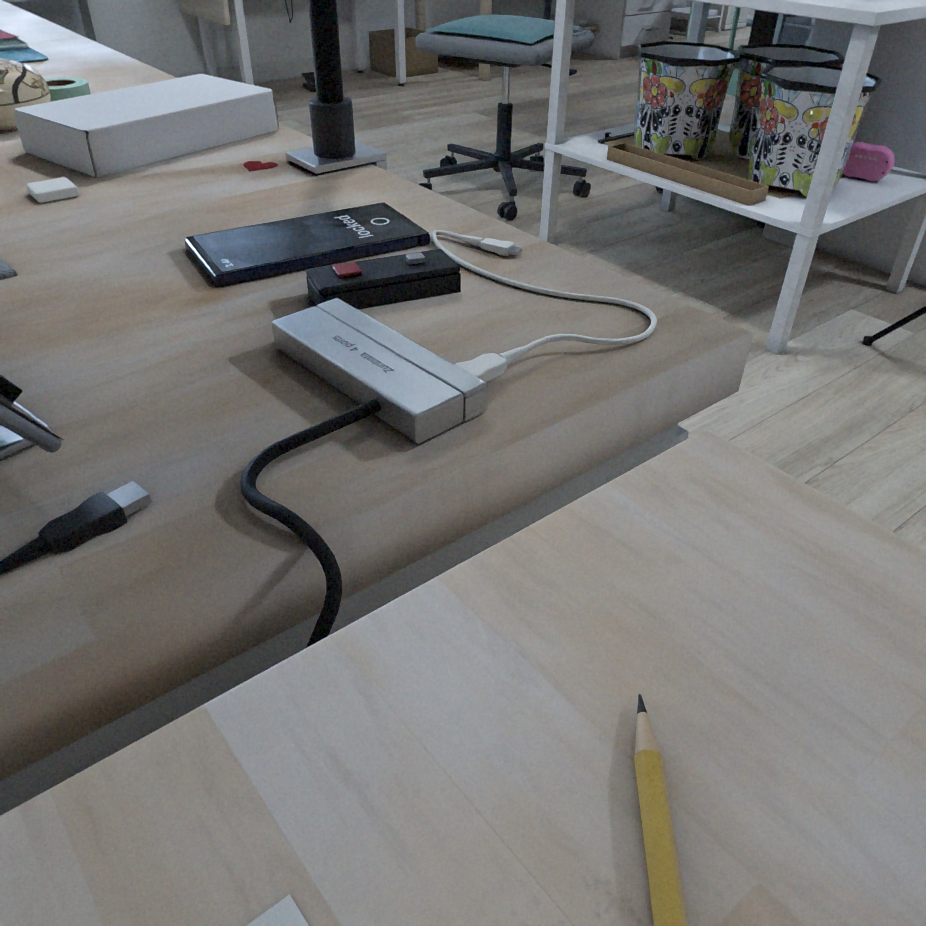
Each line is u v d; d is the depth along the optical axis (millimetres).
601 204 2829
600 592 263
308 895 184
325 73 627
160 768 210
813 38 2242
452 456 340
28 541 294
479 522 358
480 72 4454
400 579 361
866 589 266
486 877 188
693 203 2851
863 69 1578
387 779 208
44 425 311
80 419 358
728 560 277
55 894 184
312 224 535
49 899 183
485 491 349
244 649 301
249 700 227
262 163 671
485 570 271
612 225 2661
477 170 3128
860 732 222
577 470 389
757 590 265
